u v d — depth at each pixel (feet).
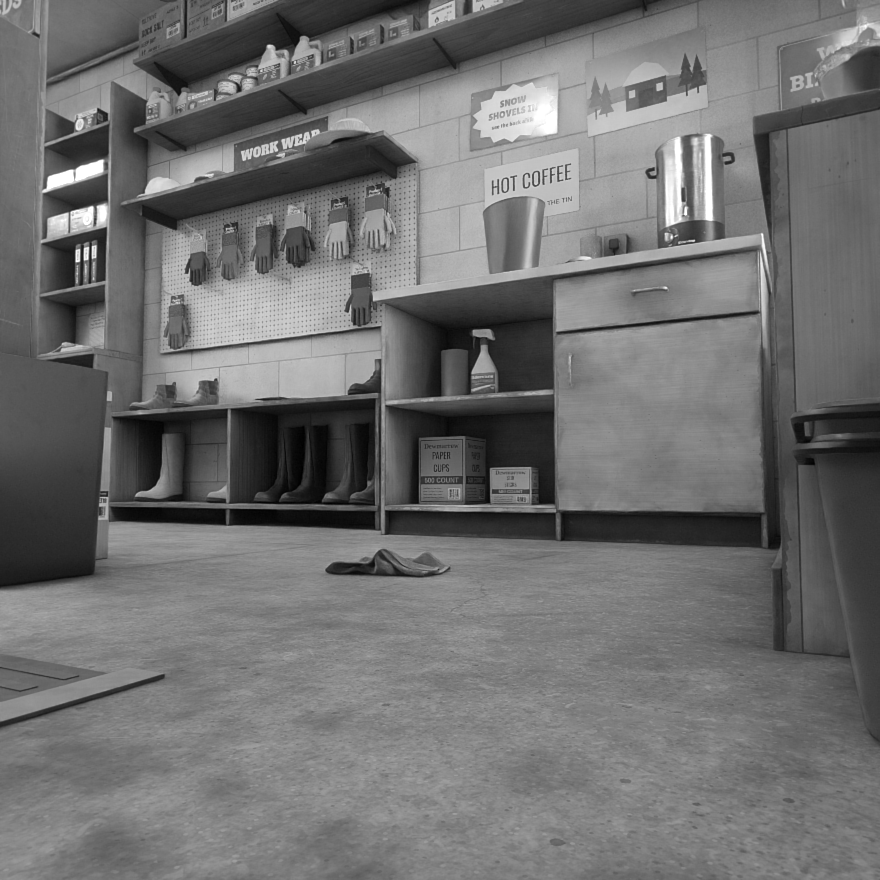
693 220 7.901
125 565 5.293
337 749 1.589
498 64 10.126
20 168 5.334
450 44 9.984
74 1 12.603
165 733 1.693
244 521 10.913
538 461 9.480
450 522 8.253
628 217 9.149
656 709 1.869
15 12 5.602
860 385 2.445
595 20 9.474
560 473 7.499
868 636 1.589
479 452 9.147
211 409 10.863
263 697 1.981
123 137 12.995
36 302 5.416
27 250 5.365
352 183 11.116
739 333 6.751
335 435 11.122
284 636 2.784
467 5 10.085
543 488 9.429
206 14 11.730
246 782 1.413
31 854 1.137
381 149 10.222
